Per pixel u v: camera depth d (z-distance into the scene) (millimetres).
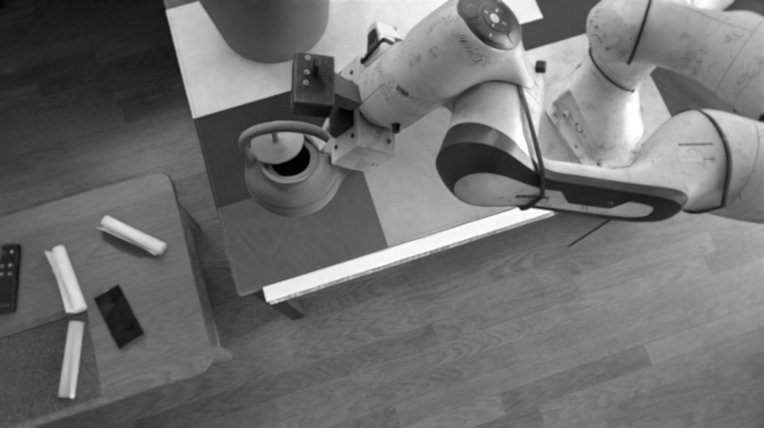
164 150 2000
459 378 1776
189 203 1945
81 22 2148
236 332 1823
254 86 1233
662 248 1883
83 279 1452
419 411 1751
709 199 598
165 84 2072
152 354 1399
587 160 1155
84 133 2022
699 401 1749
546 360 1788
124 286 1446
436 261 1880
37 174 1981
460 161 566
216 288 1863
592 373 1776
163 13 2155
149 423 1751
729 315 1820
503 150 550
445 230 1143
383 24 682
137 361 1394
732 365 1778
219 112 1217
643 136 1177
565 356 1791
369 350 1803
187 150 1999
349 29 1270
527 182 565
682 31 799
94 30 2138
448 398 1760
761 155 577
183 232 1485
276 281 1115
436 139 1194
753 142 581
